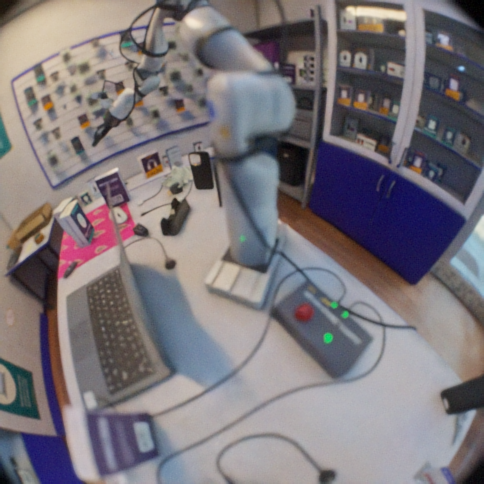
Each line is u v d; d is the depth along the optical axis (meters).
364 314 0.332
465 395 0.099
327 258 0.441
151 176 1.558
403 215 0.975
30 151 0.858
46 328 1.057
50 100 0.713
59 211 0.518
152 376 0.273
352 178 1.207
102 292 0.398
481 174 0.397
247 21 1.113
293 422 0.219
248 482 0.148
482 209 0.580
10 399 0.308
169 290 0.416
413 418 0.157
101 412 0.140
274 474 0.155
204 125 1.751
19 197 0.961
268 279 0.371
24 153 0.823
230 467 0.171
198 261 0.468
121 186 0.653
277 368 0.288
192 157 1.779
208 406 0.250
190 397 0.261
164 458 0.177
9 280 0.817
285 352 0.307
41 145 0.897
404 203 0.934
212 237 0.523
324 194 1.514
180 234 0.542
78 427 0.098
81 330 0.328
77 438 0.088
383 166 0.965
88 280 0.447
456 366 0.586
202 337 0.339
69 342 0.304
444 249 0.765
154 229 0.569
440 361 0.210
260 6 0.968
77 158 1.186
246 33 1.072
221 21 0.169
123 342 0.316
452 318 0.841
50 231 1.029
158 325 0.358
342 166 1.228
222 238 0.517
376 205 1.135
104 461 0.087
